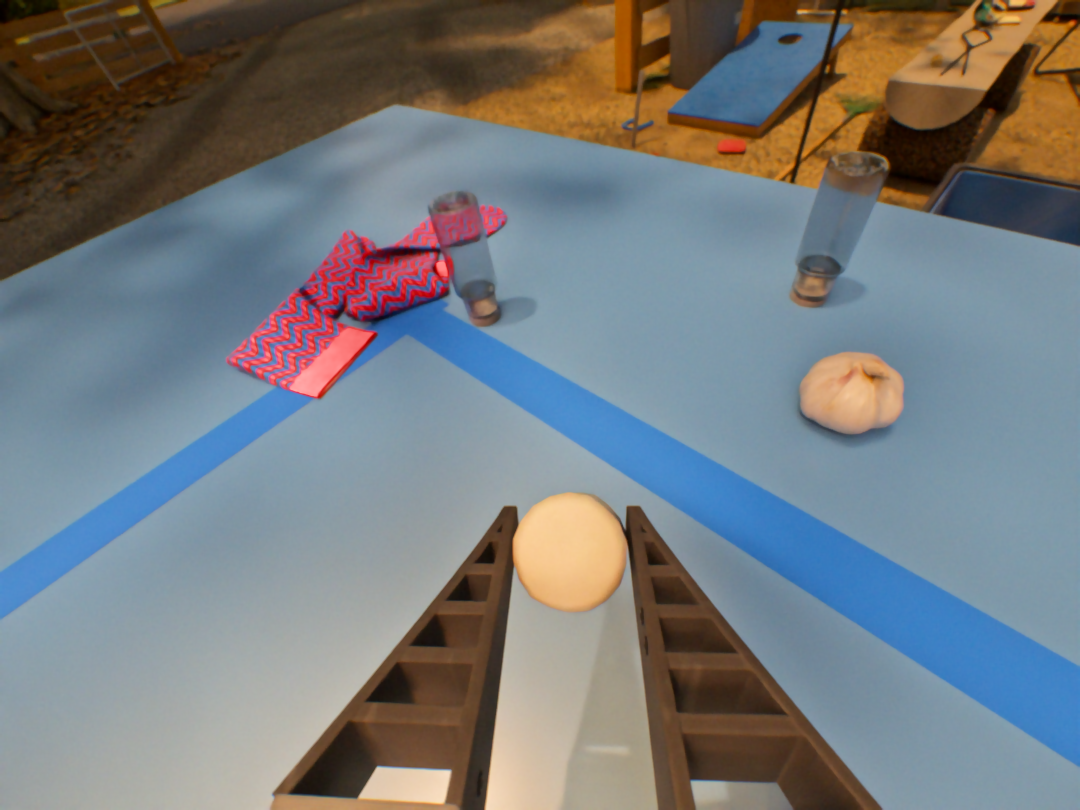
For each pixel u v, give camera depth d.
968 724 0.174
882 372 0.228
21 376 0.416
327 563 0.254
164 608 0.249
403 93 4.189
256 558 0.262
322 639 0.228
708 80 2.910
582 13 5.463
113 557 0.275
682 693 0.092
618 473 0.267
